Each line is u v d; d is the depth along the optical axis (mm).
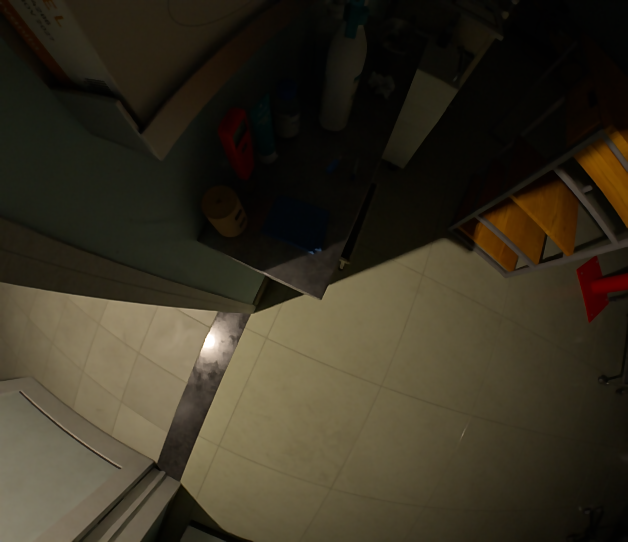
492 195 1110
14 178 85
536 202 876
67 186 128
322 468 1018
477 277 1285
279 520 932
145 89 94
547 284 1334
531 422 1136
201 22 98
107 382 992
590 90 488
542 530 948
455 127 1503
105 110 88
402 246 1277
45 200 113
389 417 1097
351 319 1179
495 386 1168
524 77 1851
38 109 81
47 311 1013
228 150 264
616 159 432
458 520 978
